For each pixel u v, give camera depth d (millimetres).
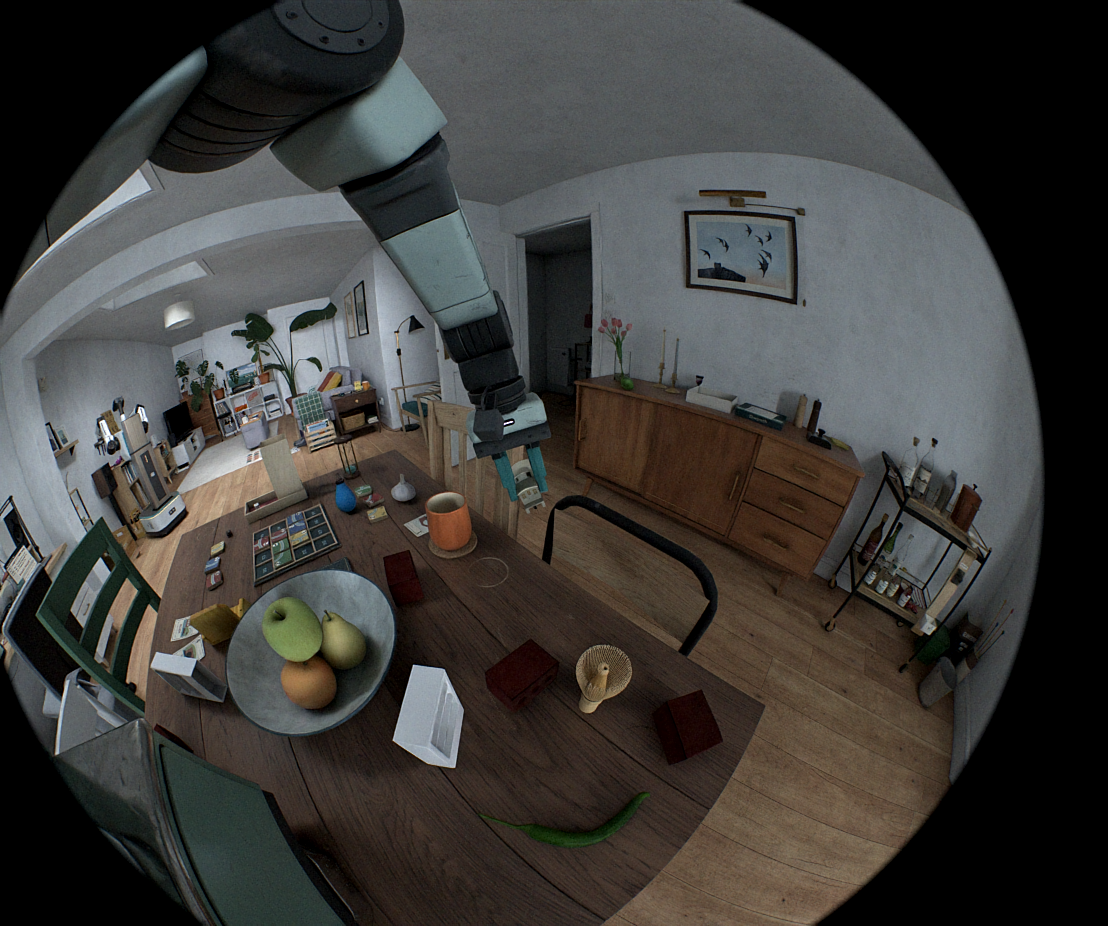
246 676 255
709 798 165
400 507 721
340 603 409
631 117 648
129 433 1225
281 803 152
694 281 1285
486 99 605
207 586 432
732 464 1185
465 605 465
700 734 212
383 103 53
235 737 206
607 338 1919
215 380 4142
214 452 3623
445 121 89
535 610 452
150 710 159
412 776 229
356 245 2340
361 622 392
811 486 883
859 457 866
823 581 1121
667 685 315
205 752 162
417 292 211
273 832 83
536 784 225
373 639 368
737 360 1301
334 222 1378
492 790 220
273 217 1075
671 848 125
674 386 1514
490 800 209
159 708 174
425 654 384
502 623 433
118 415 1588
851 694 525
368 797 195
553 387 4931
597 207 1458
